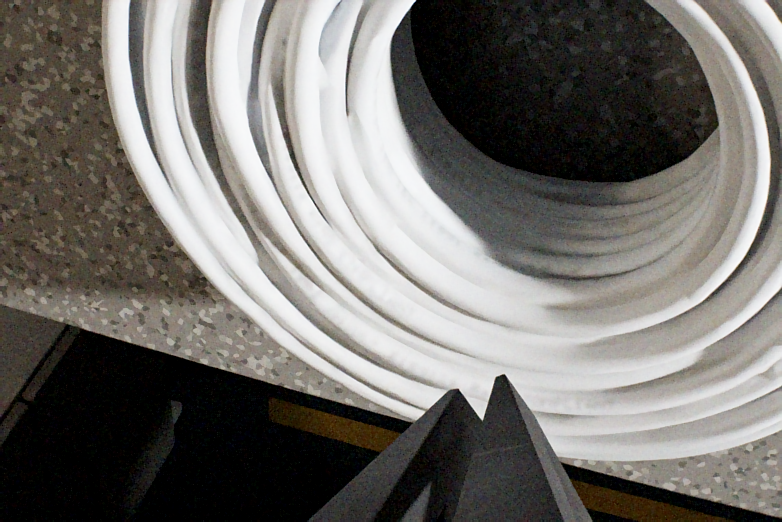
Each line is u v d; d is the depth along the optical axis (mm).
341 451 1824
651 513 1703
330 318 263
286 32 227
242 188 252
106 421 1555
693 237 228
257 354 364
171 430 1798
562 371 252
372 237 251
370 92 234
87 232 356
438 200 255
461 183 264
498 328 255
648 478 346
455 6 275
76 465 1493
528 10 270
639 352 244
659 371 247
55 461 1430
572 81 277
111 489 1622
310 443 1835
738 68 201
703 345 237
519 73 280
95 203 348
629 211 260
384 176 246
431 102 270
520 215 263
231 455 1912
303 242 254
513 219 263
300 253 255
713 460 334
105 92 321
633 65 270
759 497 337
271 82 234
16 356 1379
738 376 238
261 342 361
